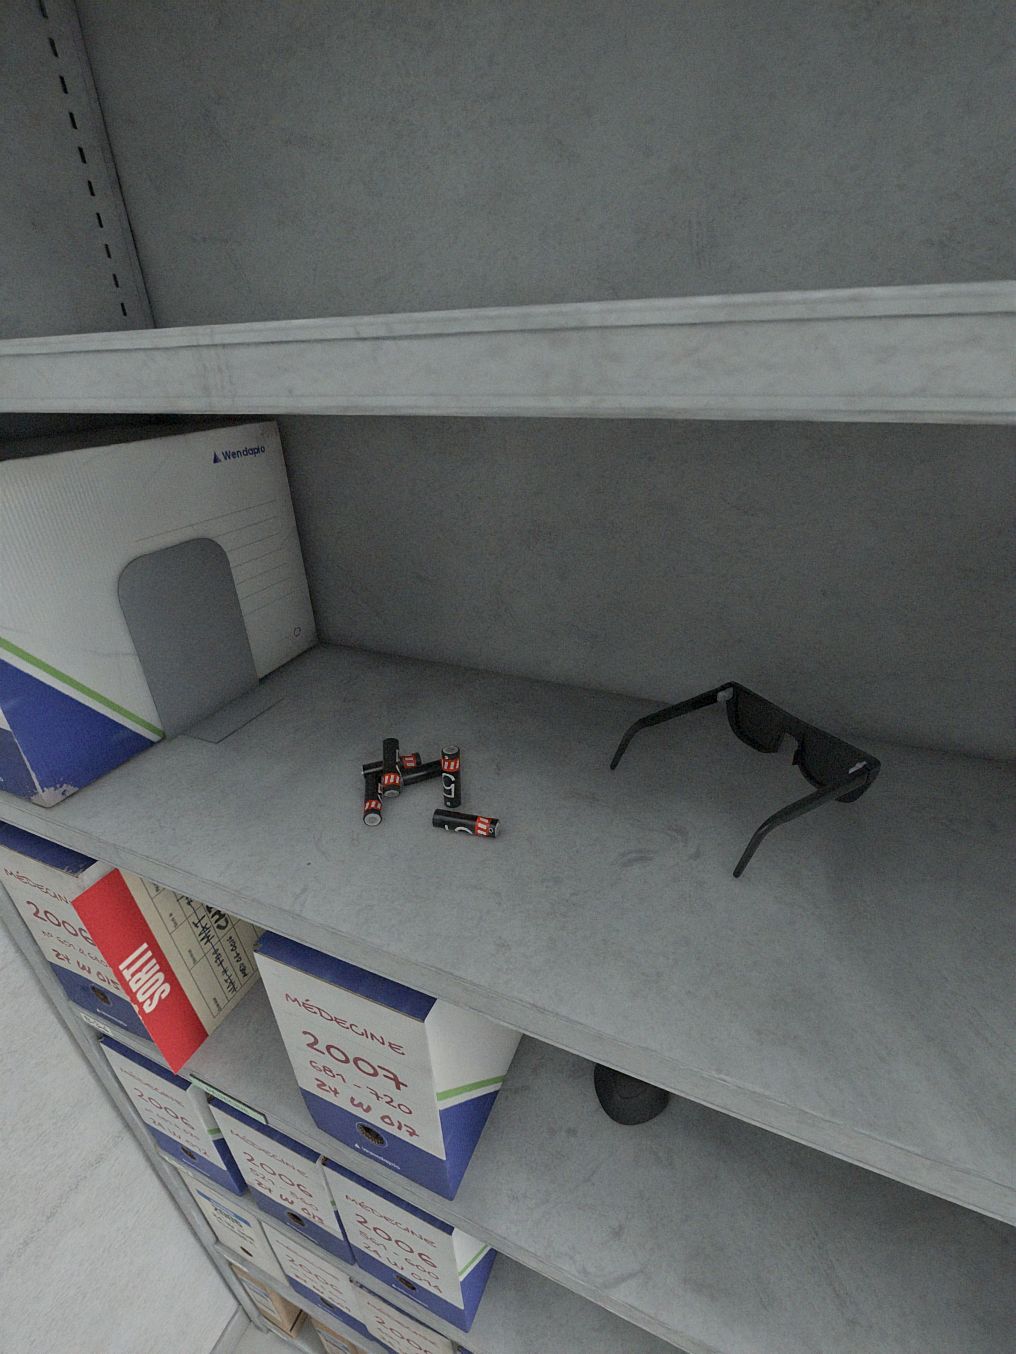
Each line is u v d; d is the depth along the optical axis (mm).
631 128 425
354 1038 450
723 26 384
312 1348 1122
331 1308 905
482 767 526
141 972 580
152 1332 985
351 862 431
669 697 613
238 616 624
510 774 516
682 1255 485
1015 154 359
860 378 154
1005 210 371
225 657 618
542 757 537
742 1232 497
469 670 688
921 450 442
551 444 547
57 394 268
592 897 398
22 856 548
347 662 714
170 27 514
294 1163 636
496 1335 676
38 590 451
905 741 540
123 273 618
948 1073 295
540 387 186
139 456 504
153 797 501
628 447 522
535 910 390
